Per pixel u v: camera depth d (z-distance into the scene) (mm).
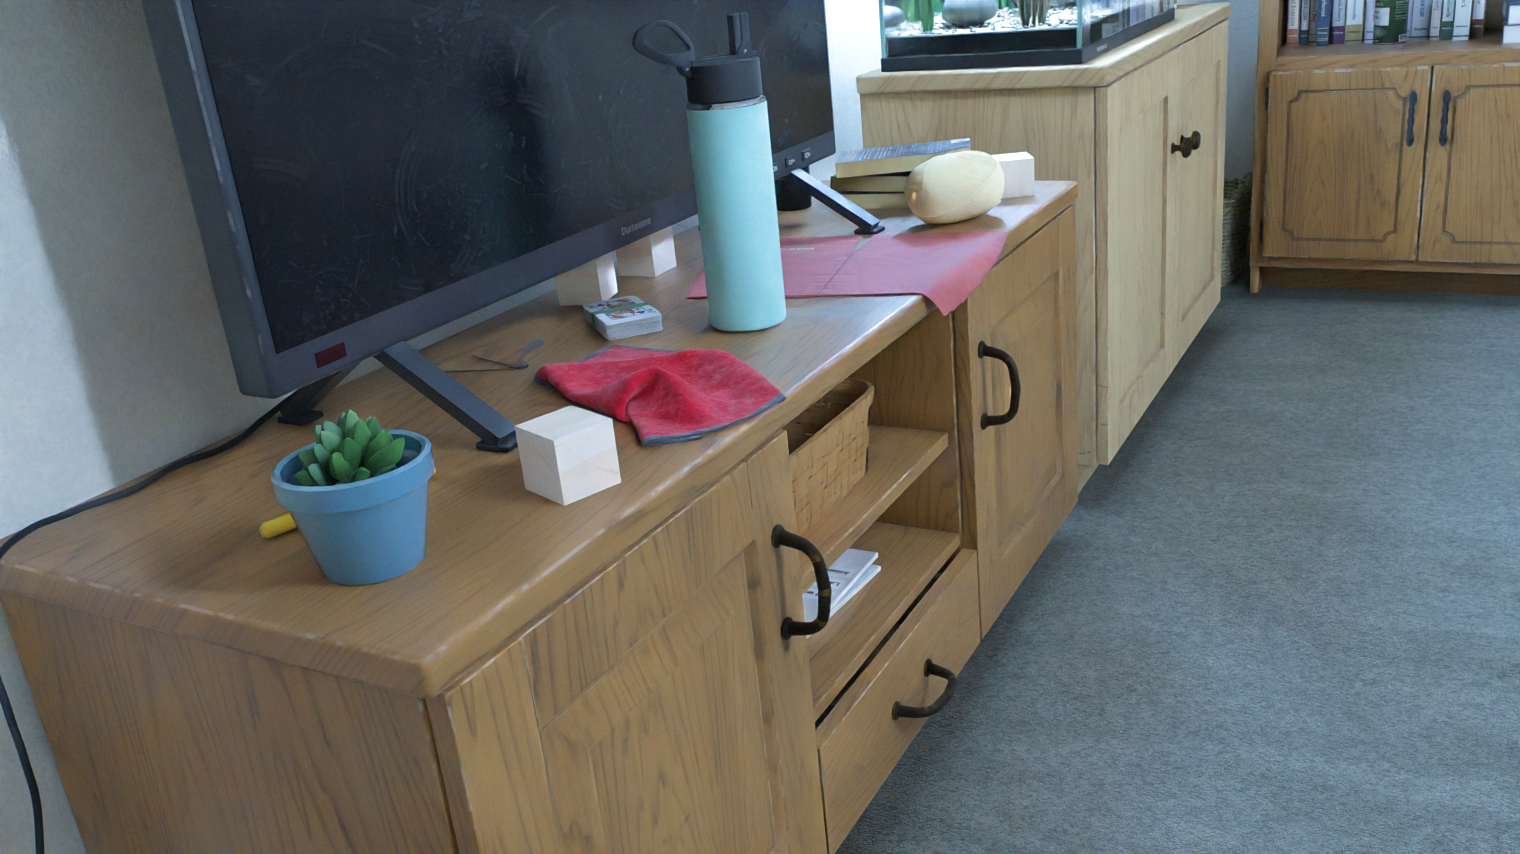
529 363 1235
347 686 787
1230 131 3334
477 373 1221
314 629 774
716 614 1022
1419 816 1339
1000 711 1586
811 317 1287
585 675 868
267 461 1052
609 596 884
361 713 790
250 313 932
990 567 1607
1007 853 1347
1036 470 1747
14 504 980
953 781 1467
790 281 1417
